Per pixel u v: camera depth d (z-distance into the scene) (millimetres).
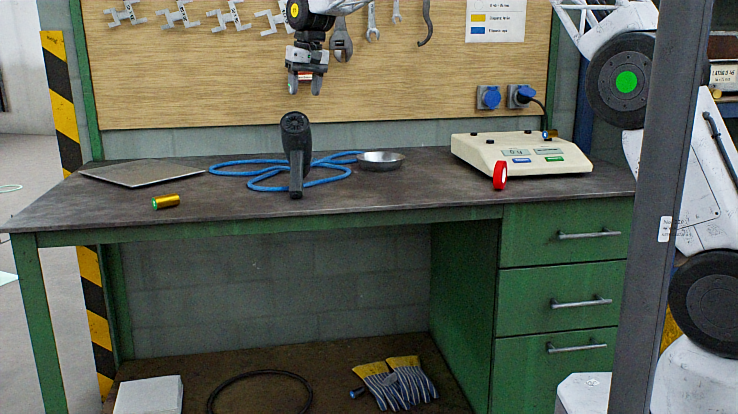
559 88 2095
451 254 1905
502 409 1641
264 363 2045
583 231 1519
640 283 728
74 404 2129
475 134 1821
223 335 2146
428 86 1984
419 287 2230
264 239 2067
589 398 977
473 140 1745
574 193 1448
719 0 2104
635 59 814
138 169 1692
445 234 1958
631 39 814
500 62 2003
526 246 1503
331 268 2143
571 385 1014
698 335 825
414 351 2113
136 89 1825
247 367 2021
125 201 1415
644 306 733
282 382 1933
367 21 1887
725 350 803
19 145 7191
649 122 683
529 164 1583
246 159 1876
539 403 1657
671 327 1912
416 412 1773
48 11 1744
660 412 891
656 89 668
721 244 795
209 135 1930
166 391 1778
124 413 1677
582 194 1443
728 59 1665
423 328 2285
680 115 660
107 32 1764
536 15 1978
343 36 1844
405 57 1942
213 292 2091
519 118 2102
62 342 2561
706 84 862
